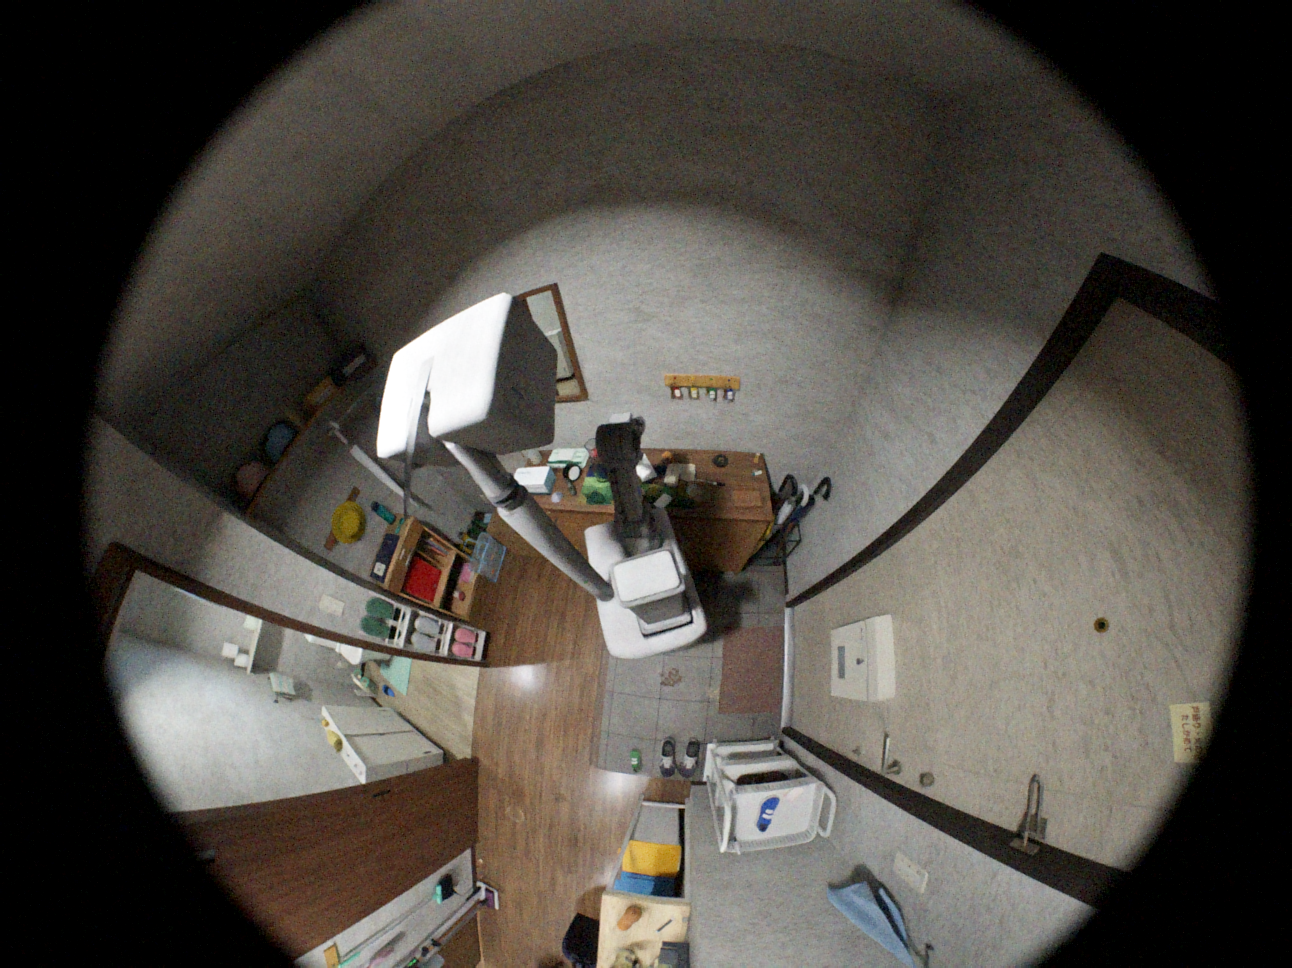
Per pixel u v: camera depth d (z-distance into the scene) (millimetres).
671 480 1108
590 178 284
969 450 312
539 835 637
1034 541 154
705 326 709
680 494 1040
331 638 342
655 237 458
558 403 1028
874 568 772
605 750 1107
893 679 499
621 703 1296
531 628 1565
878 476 723
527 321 174
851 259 393
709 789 780
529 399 197
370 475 916
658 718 1236
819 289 514
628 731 1188
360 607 547
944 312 277
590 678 1386
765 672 1340
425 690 1174
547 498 1106
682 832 682
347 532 697
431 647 879
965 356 264
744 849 342
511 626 1566
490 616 1600
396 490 970
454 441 171
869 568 806
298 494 403
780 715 1172
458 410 139
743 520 1006
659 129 167
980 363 228
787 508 1292
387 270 314
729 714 1214
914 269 304
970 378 269
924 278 287
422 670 1270
